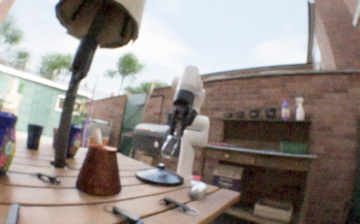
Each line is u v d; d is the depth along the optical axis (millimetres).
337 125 1109
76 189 255
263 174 1569
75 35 501
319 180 1132
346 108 1052
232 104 2022
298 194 1245
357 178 765
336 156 1059
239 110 1941
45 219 130
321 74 1292
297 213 1131
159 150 1698
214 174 1631
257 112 1643
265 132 1635
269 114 1521
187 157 944
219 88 2204
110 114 4315
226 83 2142
